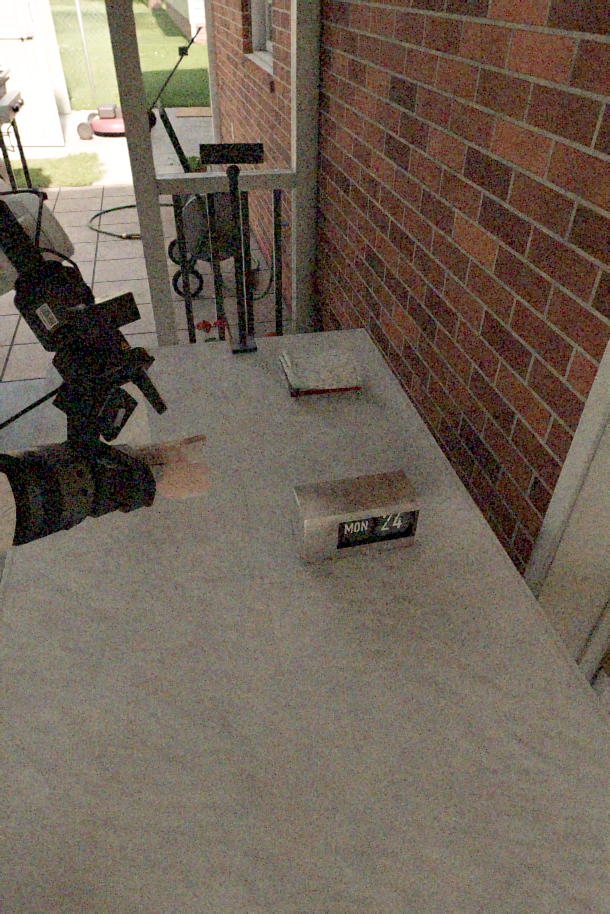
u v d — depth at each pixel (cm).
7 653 79.7
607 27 84.2
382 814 64.9
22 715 73.1
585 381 98.7
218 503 102.5
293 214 257.5
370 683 76.9
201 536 96.5
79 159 601.0
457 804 65.8
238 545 95.1
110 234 434.6
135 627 83.1
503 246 117.3
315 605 86.2
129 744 70.5
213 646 80.8
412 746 70.7
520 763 69.3
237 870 60.8
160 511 100.9
